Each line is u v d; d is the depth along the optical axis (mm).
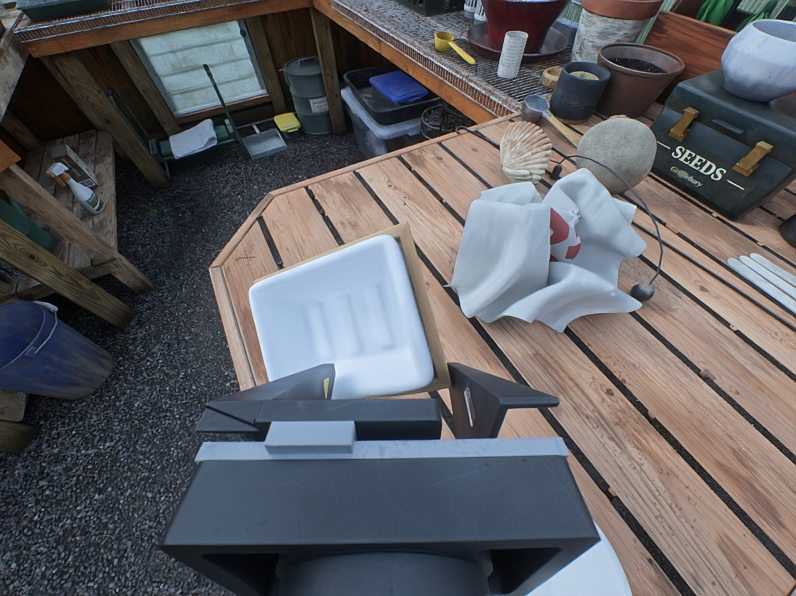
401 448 81
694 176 501
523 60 825
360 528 66
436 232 473
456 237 467
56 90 1632
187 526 66
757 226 478
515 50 742
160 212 1697
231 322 387
